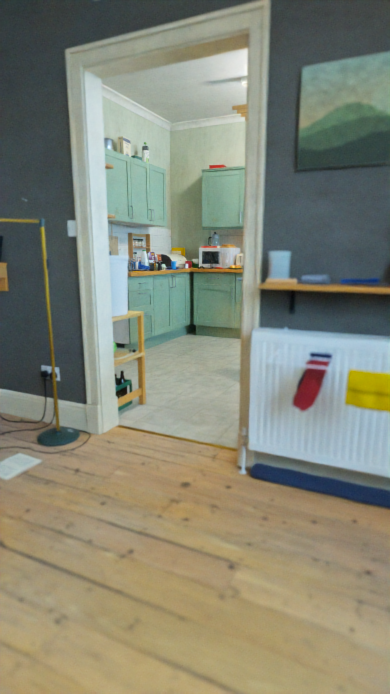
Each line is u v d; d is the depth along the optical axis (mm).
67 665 1173
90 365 2588
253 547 1645
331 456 1944
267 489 2049
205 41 1930
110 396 2707
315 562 1566
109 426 2729
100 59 2148
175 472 2206
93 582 1472
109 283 2585
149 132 5540
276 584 1462
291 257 1966
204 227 5746
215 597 1406
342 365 1670
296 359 1918
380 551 1624
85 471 2214
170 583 1465
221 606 1370
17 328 2810
